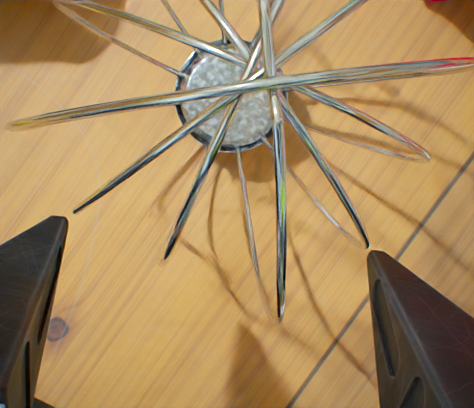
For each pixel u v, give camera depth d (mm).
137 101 112
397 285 161
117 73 271
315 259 282
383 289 162
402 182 280
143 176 276
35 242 156
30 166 274
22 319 129
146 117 274
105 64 271
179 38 126
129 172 124
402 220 282
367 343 287
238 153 247
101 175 276
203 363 286
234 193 278
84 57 270
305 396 289
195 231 279
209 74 245
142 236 279
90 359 284
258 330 285
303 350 287
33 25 268
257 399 288
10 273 143
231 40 119
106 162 275
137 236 279
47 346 283
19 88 271
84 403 286
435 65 119
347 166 279
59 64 270
